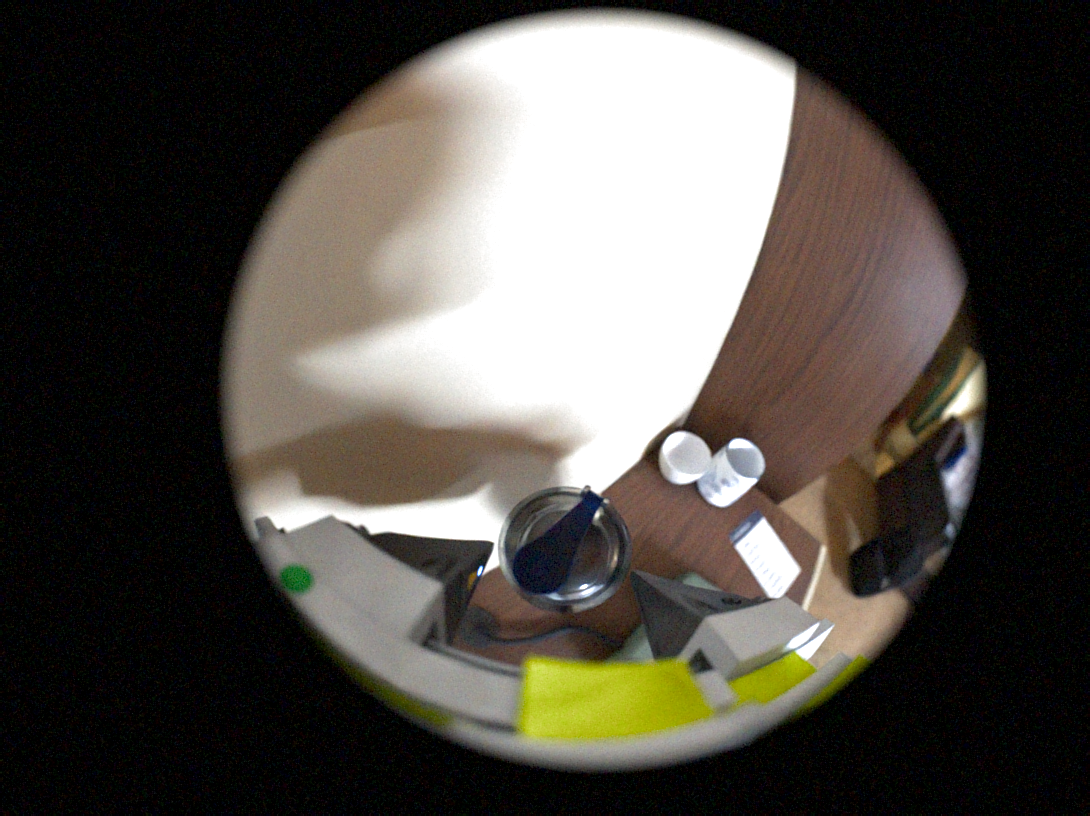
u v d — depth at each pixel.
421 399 0.069
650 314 0.146
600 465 0.259
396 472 0.073
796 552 0.260
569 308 0.098
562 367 0.118
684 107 0.053
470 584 0.056
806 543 0.269
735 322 0.323
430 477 0.090
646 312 0.142
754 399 0.348
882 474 0.902
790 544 0.274
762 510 0.330
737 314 0.315
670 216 0.101
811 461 0.289
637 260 0.107
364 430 0.055
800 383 0.274
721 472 0.308
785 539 0.282
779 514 0.321
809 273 0.204
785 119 0.089
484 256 0.059
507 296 0.074
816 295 0.209
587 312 0.107
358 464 0.057
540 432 0.137
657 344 0.180
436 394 0.074
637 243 0.100
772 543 0.279
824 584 0.512
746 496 0.353
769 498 0.381
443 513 0.110
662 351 0.194
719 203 0.121
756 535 0.294
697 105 0.054
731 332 0.336
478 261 0.059
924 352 0.099
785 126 0.098
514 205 0.054
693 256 0.140
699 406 0.448
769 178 0.146
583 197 0.067
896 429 0.746
